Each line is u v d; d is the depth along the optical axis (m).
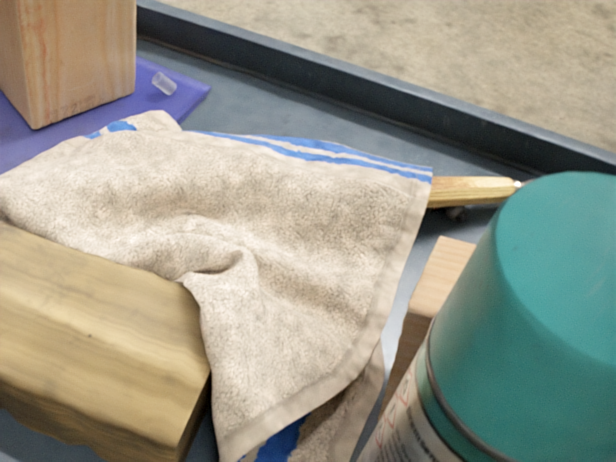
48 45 0.487
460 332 0.196
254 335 0.378
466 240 0.491
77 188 0.454
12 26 0.478
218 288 0.380
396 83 0.539
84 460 0.398
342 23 0.883
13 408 0.391
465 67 0.837
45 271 0.404
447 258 0.364
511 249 0.177
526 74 0.832
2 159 0.522
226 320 0.369
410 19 0.890
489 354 0.184
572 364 0.164
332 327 0.432
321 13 0.894
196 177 0.465
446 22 0.888
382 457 0.262
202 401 0.382
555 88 0.818
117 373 0.368
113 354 0.374
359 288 0.435
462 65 0.839
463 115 0.525
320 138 0.547
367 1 0.911
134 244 0.437
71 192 0.453
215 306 0.372
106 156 0.477
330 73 0.555
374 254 0.457
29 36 0.474
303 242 0.467
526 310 0.168
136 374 0.367
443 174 0.527
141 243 0.434
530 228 0.181
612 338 0.162
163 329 0.383
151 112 0.533
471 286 0.190
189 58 0.601
